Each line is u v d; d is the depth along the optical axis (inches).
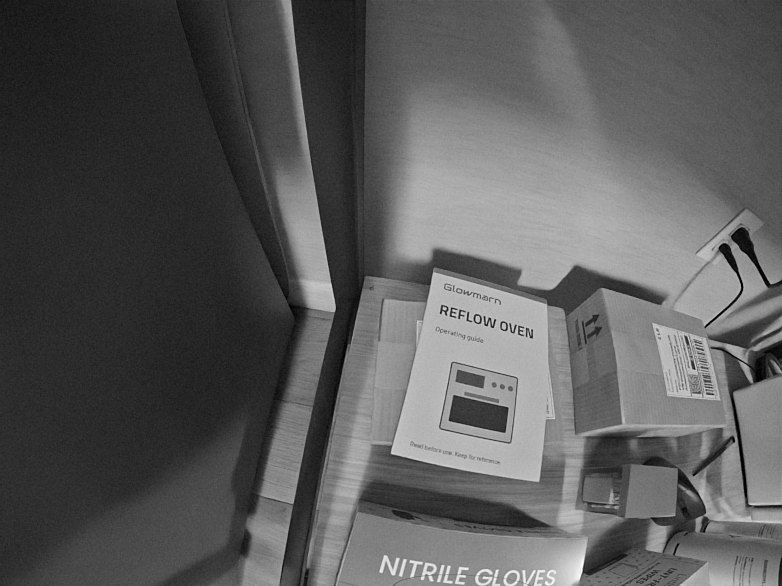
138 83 4.51
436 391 10.17
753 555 3.59
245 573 14.17
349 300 15.87
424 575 7.13
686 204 8.91
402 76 8.17
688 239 10.52
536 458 8.95
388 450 11.50
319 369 21.93
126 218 5.72
